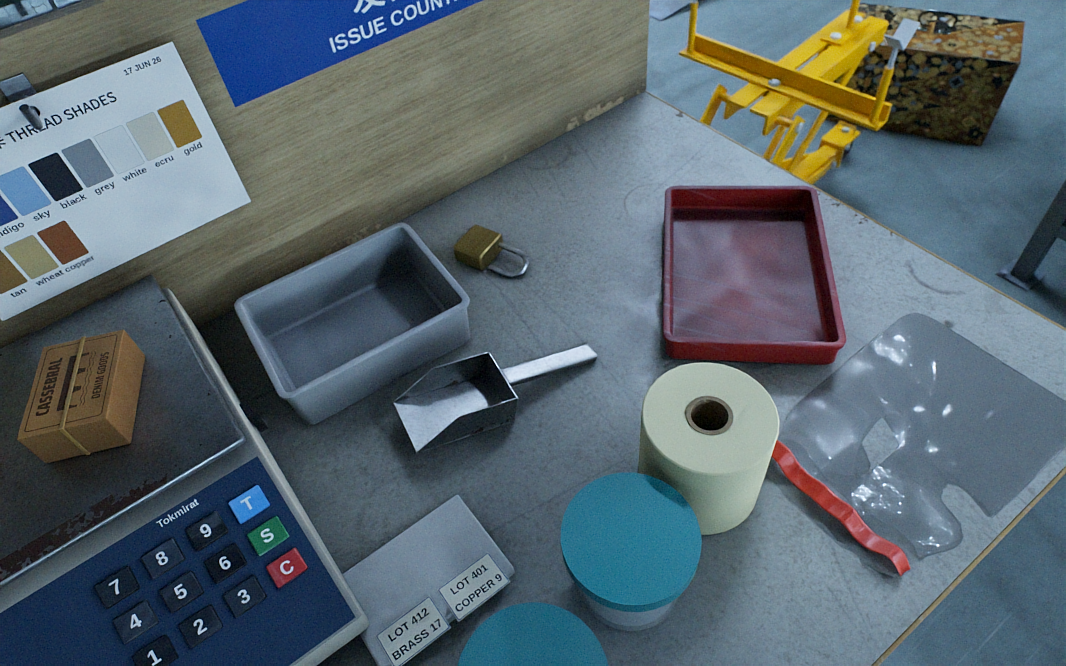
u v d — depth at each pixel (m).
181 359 0.539
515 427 0.595
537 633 0.417
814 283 0.657
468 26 0.686
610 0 0.774
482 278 0.711
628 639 0.479
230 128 0.605
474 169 0.799
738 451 0.461
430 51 0.677
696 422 0.509
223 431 0.493
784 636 0.471
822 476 0.541
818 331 0.621
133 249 0.591
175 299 0.610
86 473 0.481
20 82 0.495
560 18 0.748
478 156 0.791
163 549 0.464
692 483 0.466
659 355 0.629
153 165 0.561
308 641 0.461
